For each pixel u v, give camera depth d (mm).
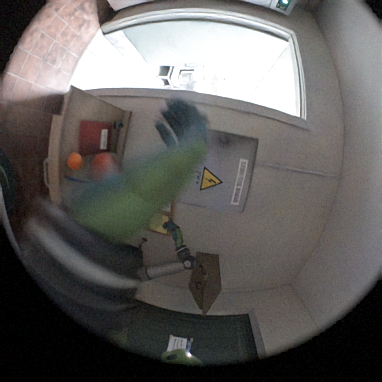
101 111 468
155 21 790
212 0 678
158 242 649
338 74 630
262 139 650
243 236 641
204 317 400
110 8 613
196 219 648
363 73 339
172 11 691
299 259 624
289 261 626
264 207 642
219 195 521
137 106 666
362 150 446
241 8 671
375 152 324
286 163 644
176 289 611
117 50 1162
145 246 650
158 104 664
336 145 637
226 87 3779
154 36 992
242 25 772
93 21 546
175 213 645
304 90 642
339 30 392
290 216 637
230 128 654
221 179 522
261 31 769
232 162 522
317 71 649
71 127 314
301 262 622
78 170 374
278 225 638
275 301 448
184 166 70
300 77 669
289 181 642
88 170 436
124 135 646
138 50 1230
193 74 2626
